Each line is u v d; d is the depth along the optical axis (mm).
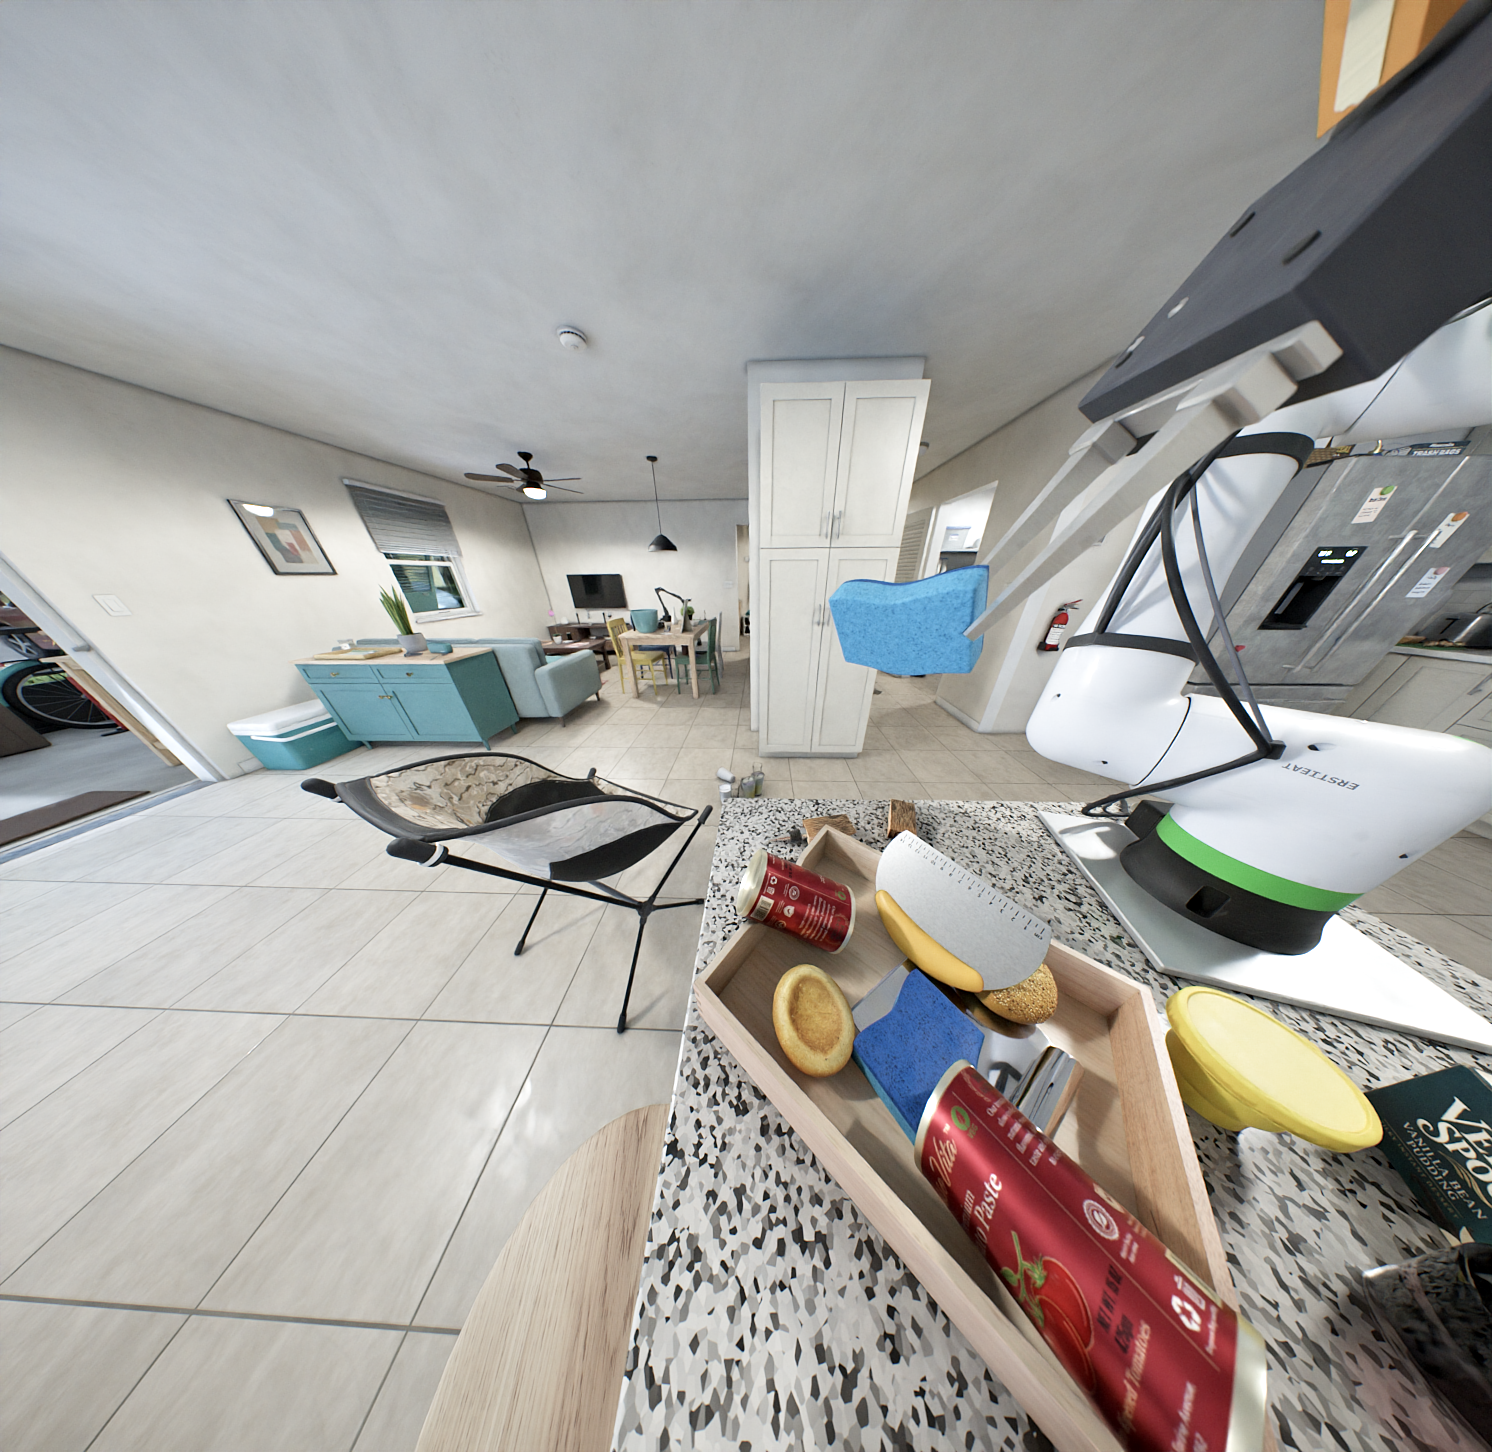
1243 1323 124
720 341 1596
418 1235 673
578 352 1664
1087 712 399
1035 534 189
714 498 4804
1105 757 395
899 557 4076
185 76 735
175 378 1827
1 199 965
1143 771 375
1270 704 1803
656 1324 178
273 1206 705
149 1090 868
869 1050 253
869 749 2563
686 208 1016
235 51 701
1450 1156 202
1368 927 373
